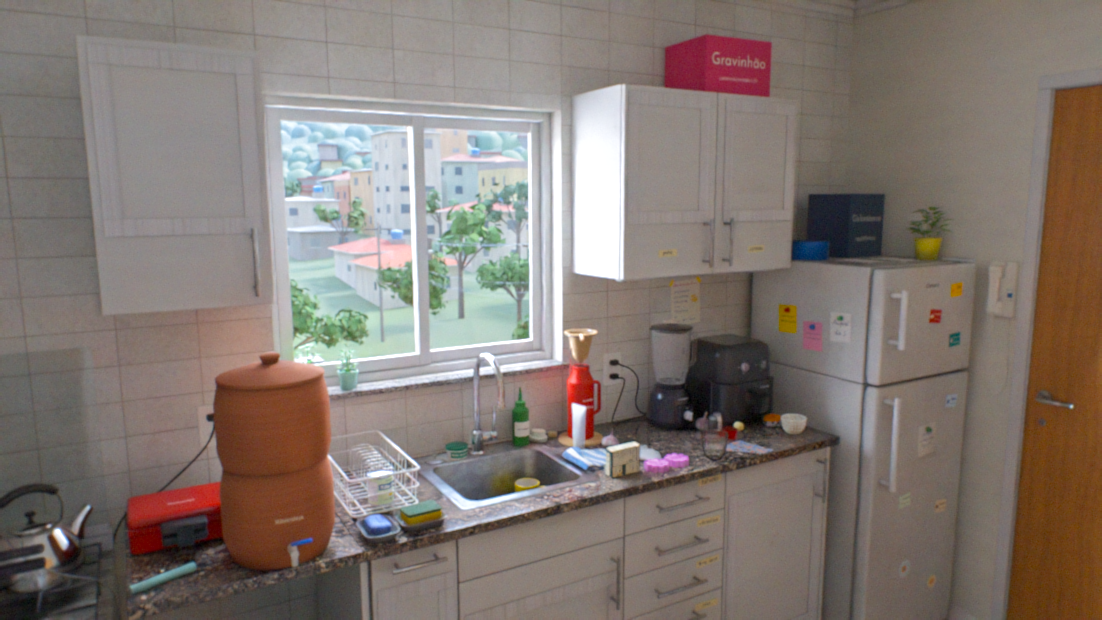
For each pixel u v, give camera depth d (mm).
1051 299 2652
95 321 1965
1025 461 2775
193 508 1837
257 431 1648
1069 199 2576
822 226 3076
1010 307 2756
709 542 2462
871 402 2632
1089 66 2491
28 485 1735
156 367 2052
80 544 1797
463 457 2455
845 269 2682
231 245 1814
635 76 2725
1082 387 2588
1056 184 2608
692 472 2329
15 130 1829
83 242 1930
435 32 2328
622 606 2306
